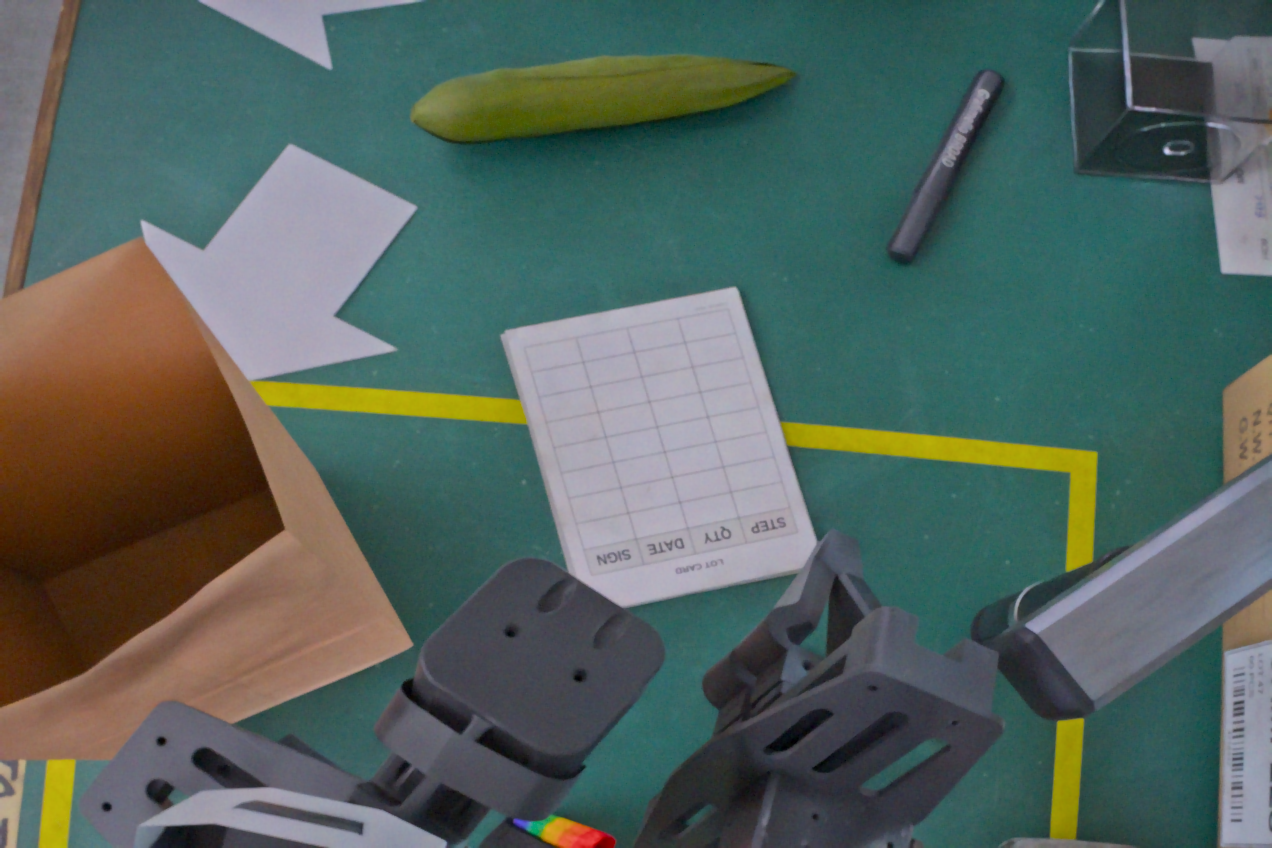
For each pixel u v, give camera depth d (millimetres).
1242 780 633
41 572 609
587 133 666
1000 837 661
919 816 415
